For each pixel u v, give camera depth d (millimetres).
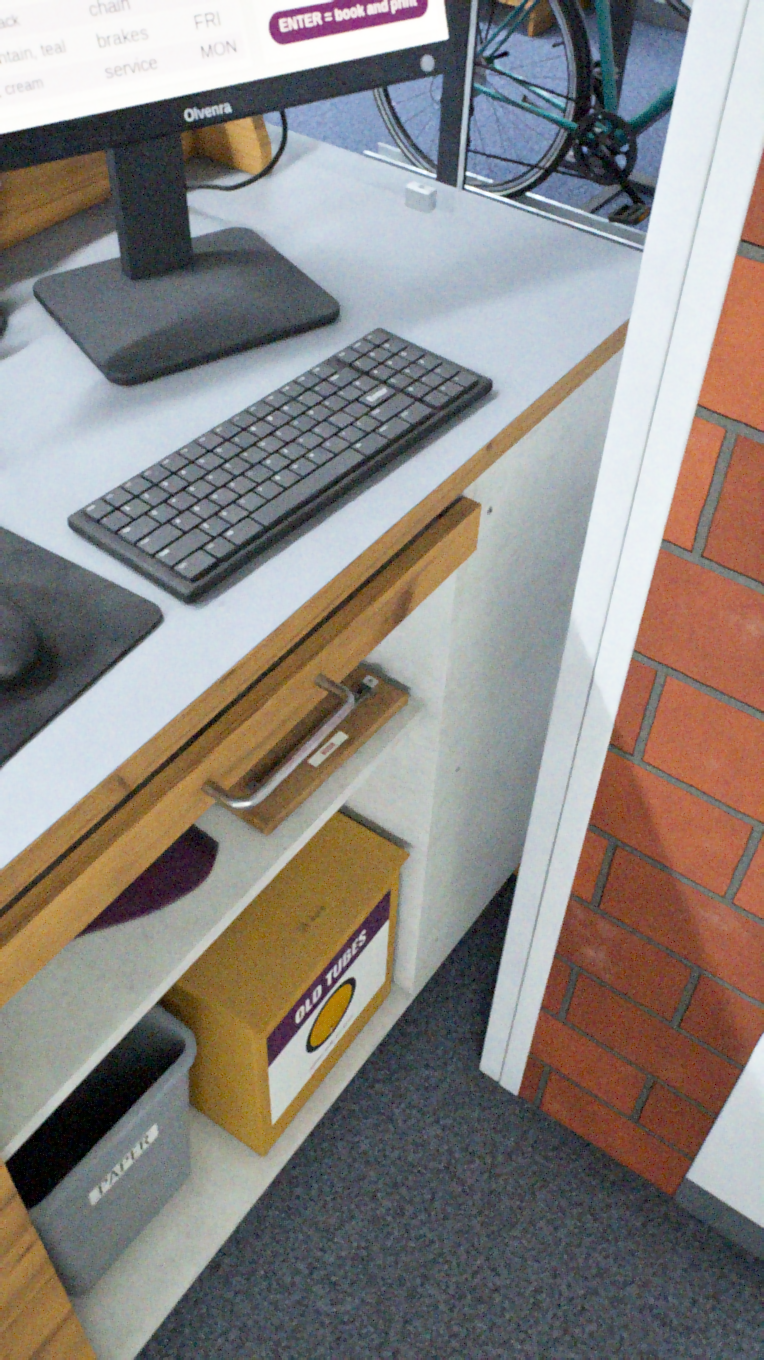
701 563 966
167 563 853
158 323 1077
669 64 4357
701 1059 1382
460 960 1850
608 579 1034
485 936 1880
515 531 1191
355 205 1273
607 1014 1443
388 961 1592
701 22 727
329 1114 1679
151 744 770
